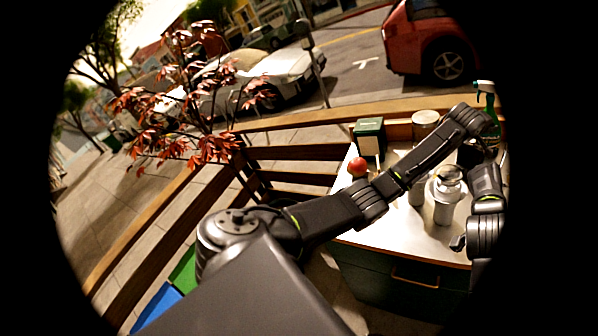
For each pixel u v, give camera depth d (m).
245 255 0.165
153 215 1.116
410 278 0.612
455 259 0.446
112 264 0.939
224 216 0.258
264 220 0.291
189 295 0.157
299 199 1.815
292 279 0.133
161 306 0.956
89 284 0.869
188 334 0.131
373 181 0.436
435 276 0.531
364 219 0.396
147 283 1.114
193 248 1.188
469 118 0.357
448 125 0.381
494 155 0.571
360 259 0.684
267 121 1.378
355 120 0.973
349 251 0.679
